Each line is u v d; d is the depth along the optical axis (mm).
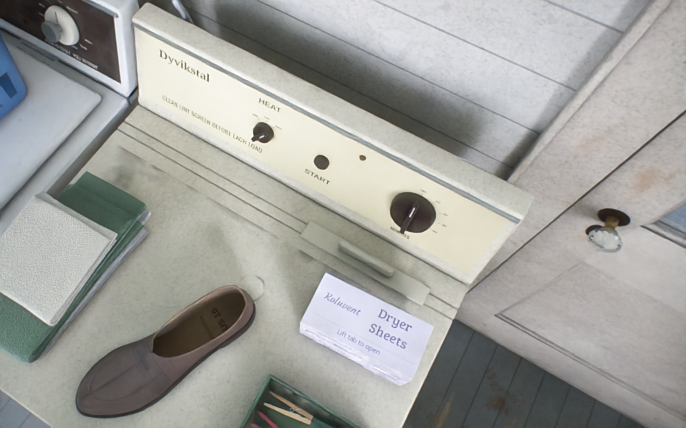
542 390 1663
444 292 854
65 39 961
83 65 1010
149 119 982
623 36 610
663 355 1220
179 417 772
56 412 773
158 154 952
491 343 1721
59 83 982
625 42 605
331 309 740
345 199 879
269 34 1011
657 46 599
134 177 932
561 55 700
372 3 805
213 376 796
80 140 962
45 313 744
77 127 973
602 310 1203
